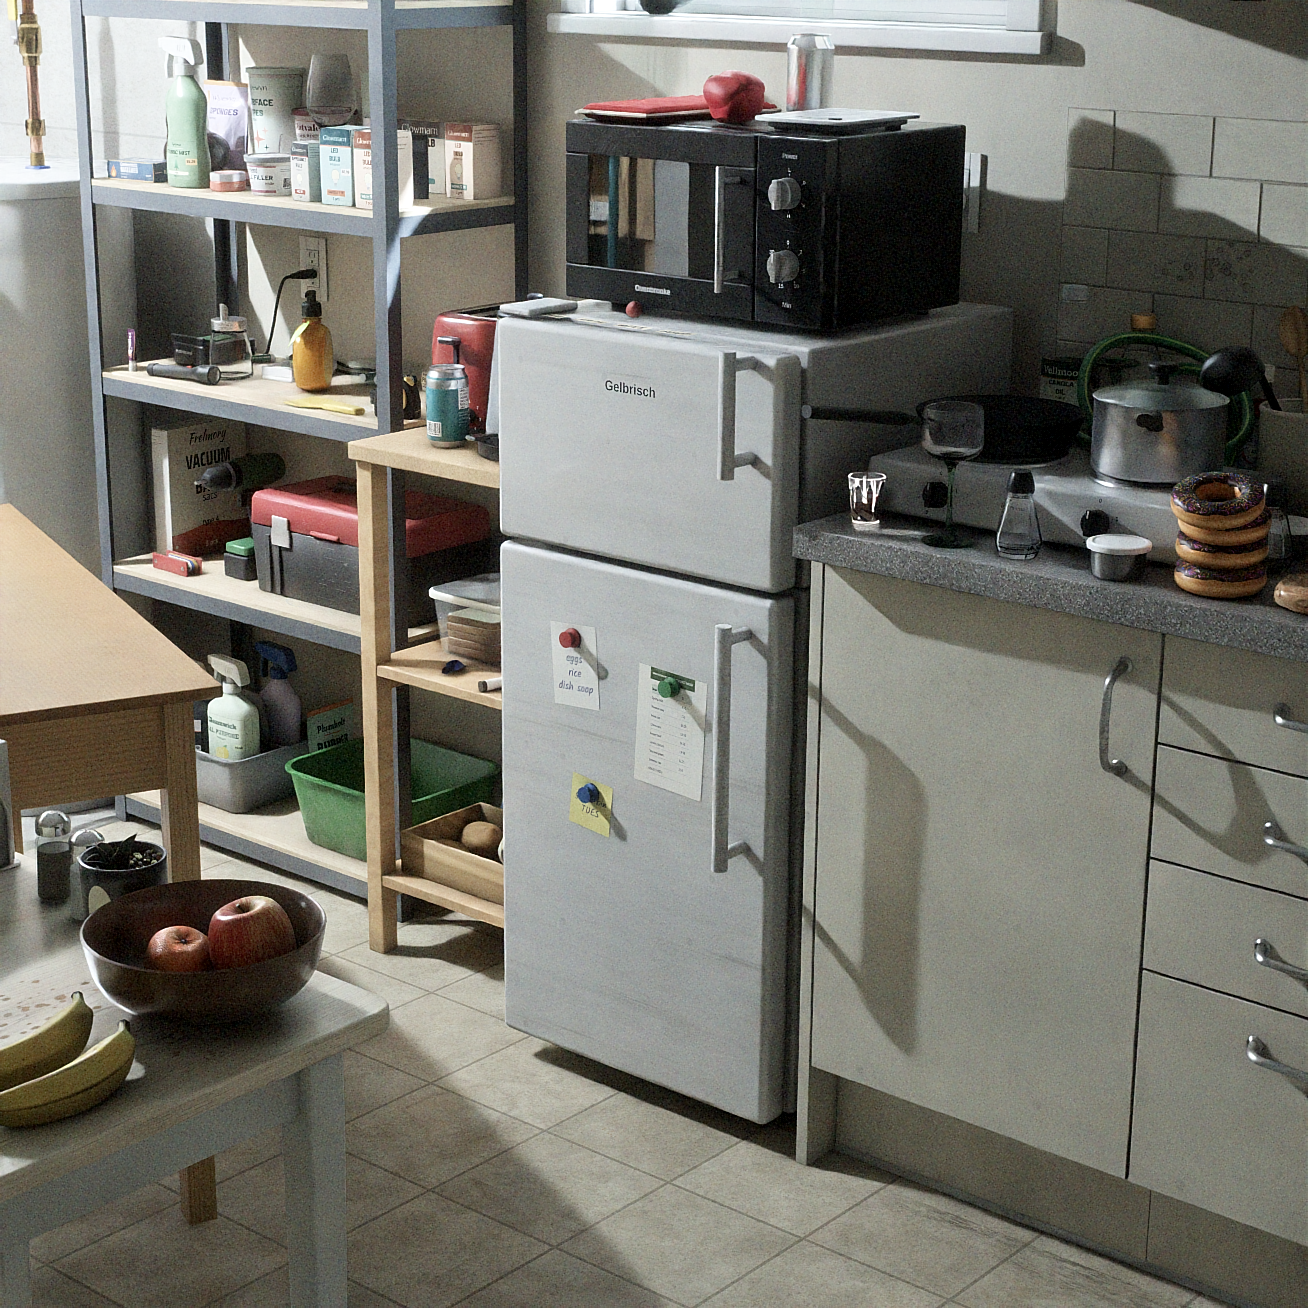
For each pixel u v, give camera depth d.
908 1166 3.409
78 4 4.308
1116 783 2.983
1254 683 2.834
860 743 3.225
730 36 3.807
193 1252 3.212
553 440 3.448
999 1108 3.203
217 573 4.542
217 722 4.603
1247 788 2.869
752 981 3.419
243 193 4.197
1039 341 3.601
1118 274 3.486
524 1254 3.213
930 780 3.163
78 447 4.602
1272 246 3.328
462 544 4.247
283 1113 2.166
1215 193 3.365
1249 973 2.919
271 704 4.677
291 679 4.860
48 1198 1.981
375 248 3.957
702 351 3.244
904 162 3.330
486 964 4.099
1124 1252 3.202
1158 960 2.997
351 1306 3.090
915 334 3.382
